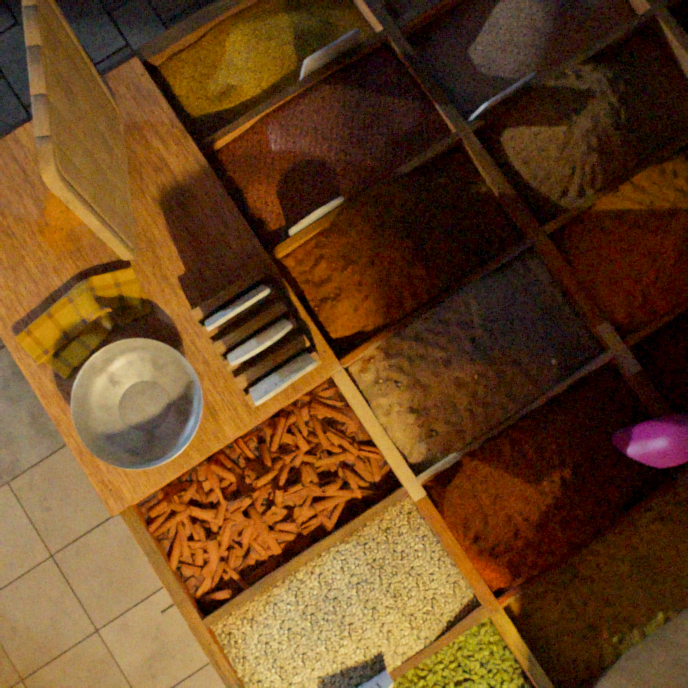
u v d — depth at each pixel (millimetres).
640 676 1165
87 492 2114
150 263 1250
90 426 1199
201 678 2061
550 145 1263
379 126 1293
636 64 1336
